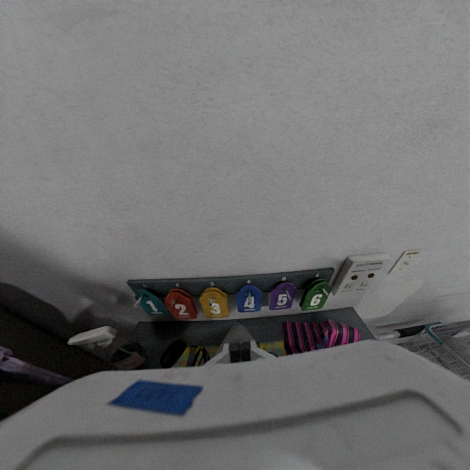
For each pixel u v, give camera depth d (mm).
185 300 407
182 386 60
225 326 555
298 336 495
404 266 447
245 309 470
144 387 60
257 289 416
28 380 389
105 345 337
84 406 50
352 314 556
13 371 317
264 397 51
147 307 450
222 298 407
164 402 51
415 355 59
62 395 54
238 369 70
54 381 370
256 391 54
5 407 467
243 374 65
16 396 499
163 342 504
